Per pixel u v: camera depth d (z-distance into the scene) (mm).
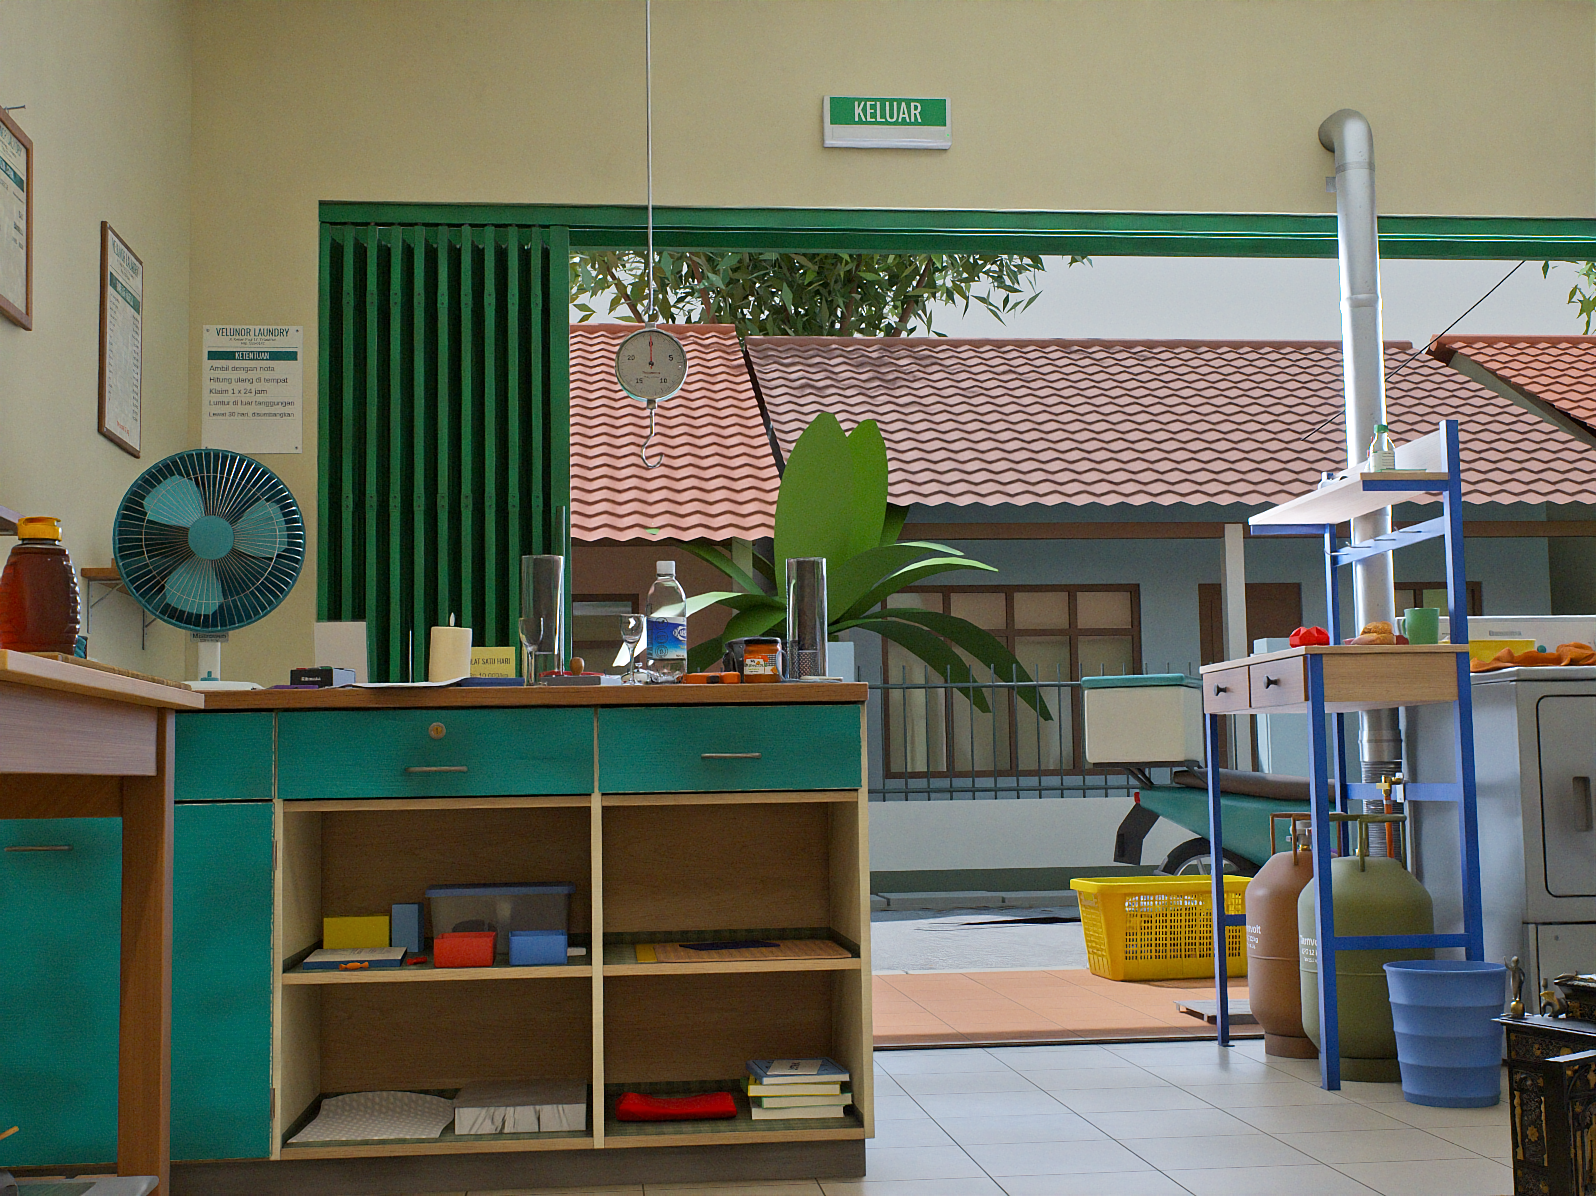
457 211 5055
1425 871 4903
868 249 7097
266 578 3696
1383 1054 4325
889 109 5130
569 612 4991
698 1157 3375
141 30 4449
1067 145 5218
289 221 4987
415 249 5045
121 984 2280
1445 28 5360
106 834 3259
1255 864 8451
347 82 5036
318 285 4998
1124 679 8529
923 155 5175
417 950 3678
